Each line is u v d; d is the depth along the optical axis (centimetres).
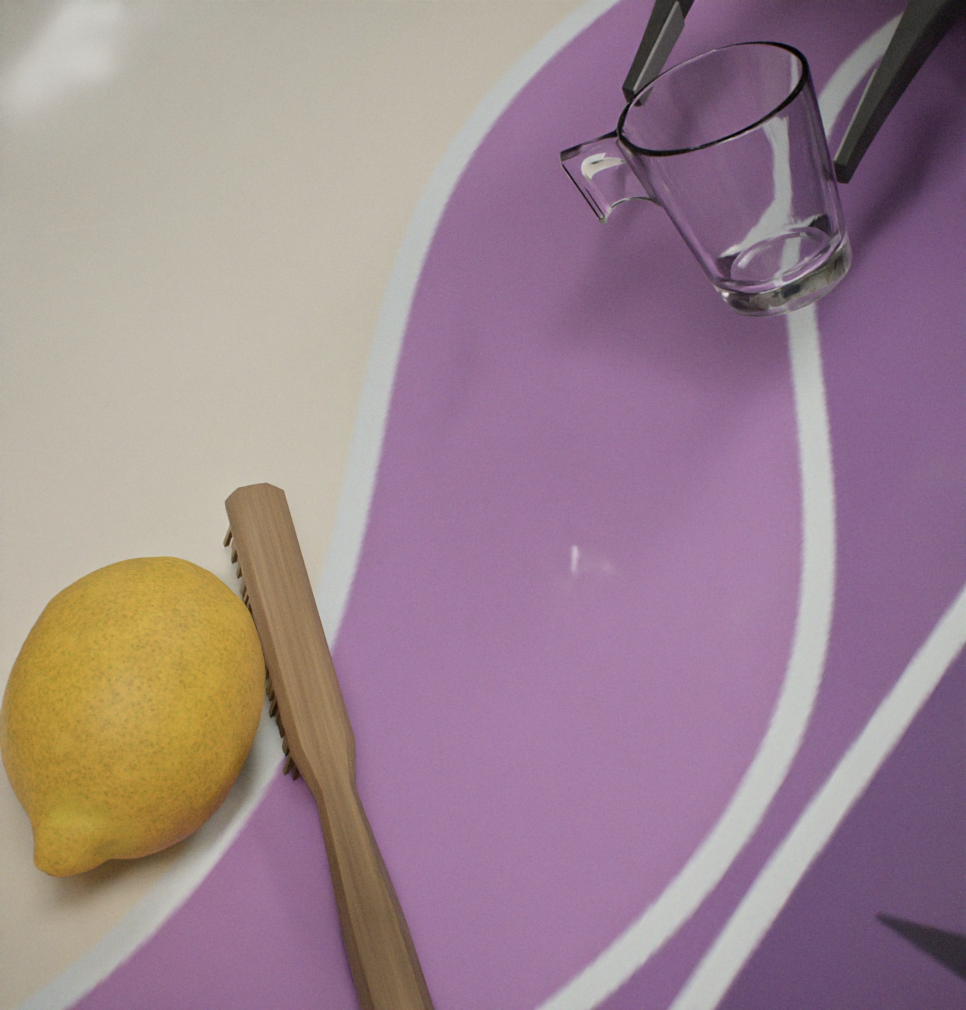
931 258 90.2
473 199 91.9
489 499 81.7
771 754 74.8
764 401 85.0
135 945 69.8
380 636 77.7
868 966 69.6
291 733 72.3
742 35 99.2
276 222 90.9
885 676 76.9
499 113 95.4
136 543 80.1
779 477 82.6
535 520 81.1
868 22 100.0
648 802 73.5
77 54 97.8
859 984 69.2
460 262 89.5
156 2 100.2
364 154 93.6
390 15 99.7
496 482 82.2
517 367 85.9
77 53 97.8
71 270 89.0
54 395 84.7
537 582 79.3
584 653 77.3
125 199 91.7
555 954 69.8
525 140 94.3
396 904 68.9
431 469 82.6
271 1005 68.5
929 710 76.0
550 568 79.7
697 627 78.1
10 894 70.8
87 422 83.8
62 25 99.1
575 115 95.4
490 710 75.8
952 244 90.7
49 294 88.1
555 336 87.0
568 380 85.5
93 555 79.8
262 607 74.9
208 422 83.9
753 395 85.2
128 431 83.6
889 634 78.0
